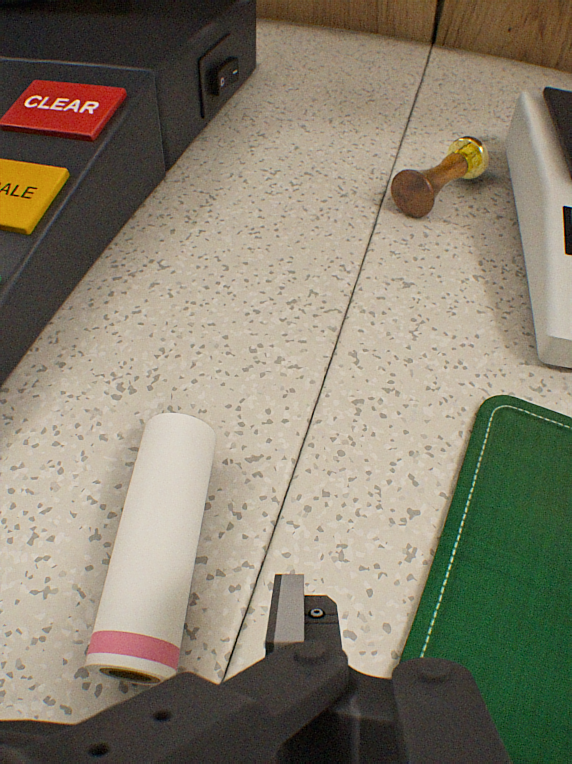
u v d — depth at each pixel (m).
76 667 0.160
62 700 0.154
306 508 0.197
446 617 0.171
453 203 0.315
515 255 0.288
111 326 0.247
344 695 0.084
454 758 0.060
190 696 0.067
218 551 0.186
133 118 0.266
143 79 0.271
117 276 0.267
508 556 0.184
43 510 0.192
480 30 0.458
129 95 0.265
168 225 0.293
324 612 0.114
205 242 0.284
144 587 0.152
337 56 0.445
